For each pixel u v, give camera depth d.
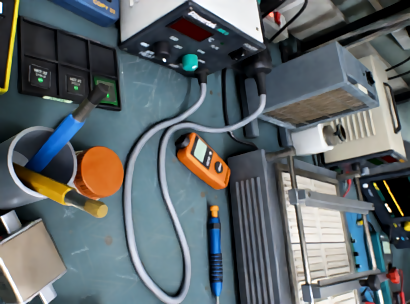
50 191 0.262
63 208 0.362
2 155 0.272
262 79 0.533
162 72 0.524
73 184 0.348
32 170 0.294
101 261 0.378
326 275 0.582
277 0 0.731
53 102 0.383
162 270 0.435
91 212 0.239
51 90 0.381
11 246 0.290
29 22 0.379
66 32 0.407
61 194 0.255
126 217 0.408
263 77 0.534
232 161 0.565
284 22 0.826
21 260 0.293
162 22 0.415
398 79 1.269
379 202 1.007
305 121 0.702
